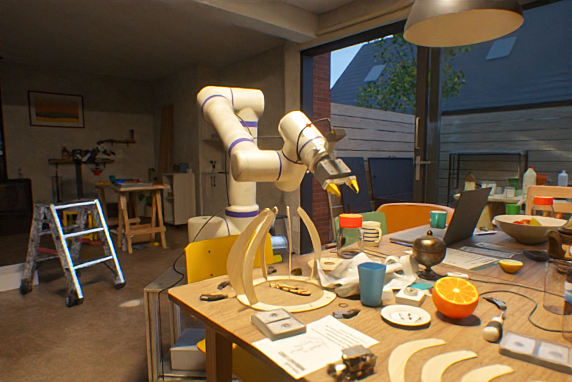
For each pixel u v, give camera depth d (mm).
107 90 6518
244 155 1130
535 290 1015
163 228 4601
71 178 6246
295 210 4283
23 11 3644
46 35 4360
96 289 3119
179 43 4726
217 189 5566
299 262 1308
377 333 774
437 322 823
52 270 3642
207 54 5248
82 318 2549
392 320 809
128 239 4322
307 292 988
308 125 1069
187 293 1006
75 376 1864
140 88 6905
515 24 1131
